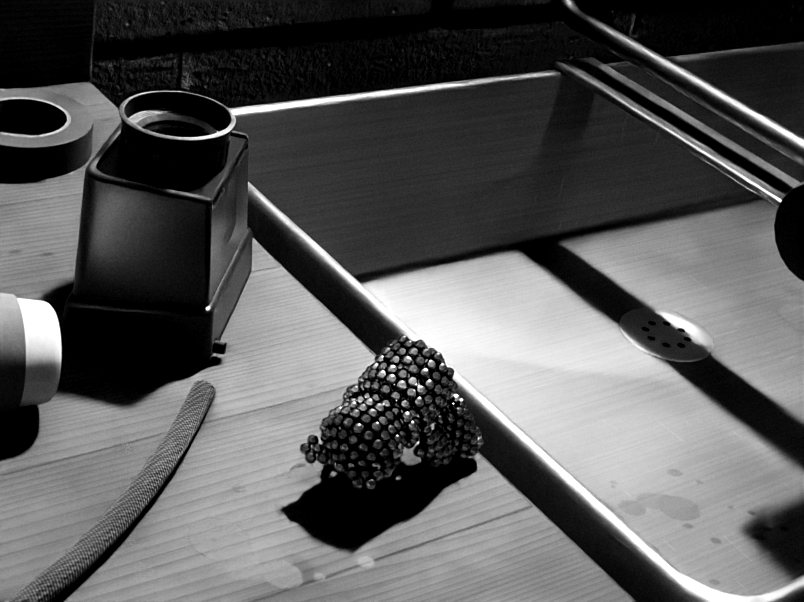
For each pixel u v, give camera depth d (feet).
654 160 3.922
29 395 1.952
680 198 4.081
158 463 1.924
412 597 1.833
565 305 3.535
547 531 1.993
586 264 3.738
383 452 1.911
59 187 2.611
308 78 3.477
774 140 3.081
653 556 1.983
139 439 2.018
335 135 3.205
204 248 2.121
